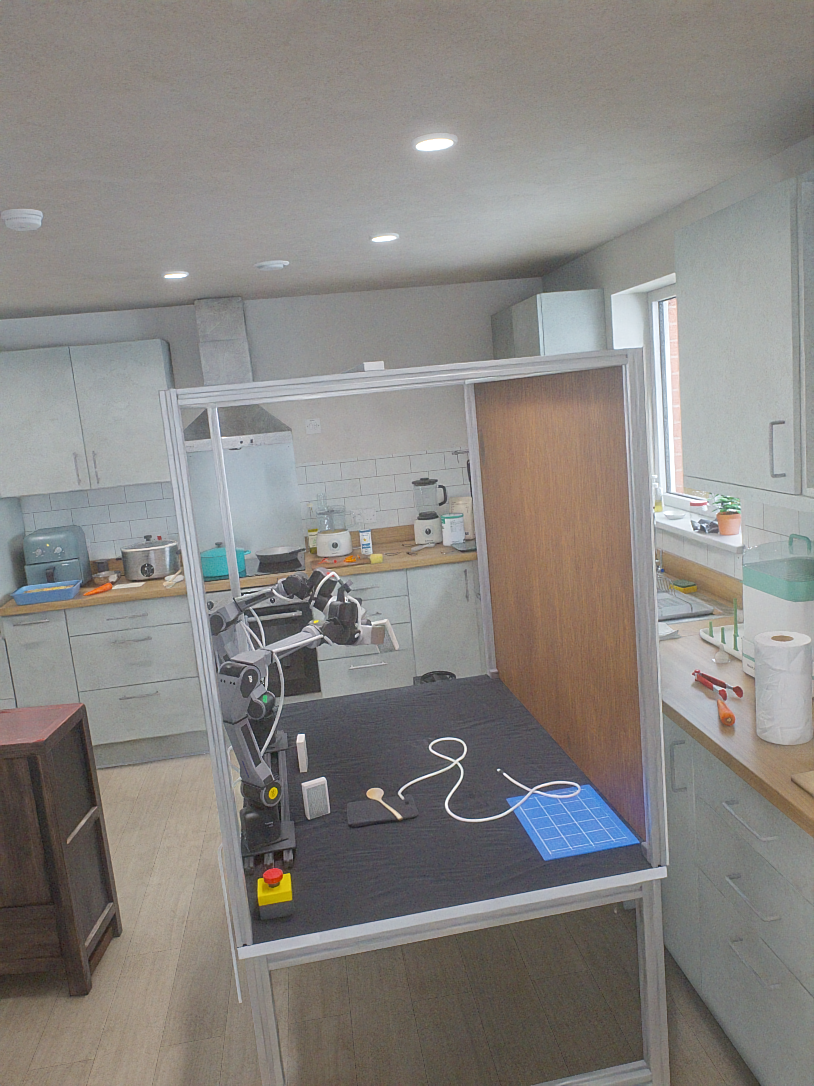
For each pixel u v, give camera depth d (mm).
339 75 1574
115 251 2992
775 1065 1855
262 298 4638
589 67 1653
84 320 4559
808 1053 1710
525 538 2526
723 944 2048
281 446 4794
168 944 2875
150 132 1788
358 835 2044
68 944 2628
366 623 2257
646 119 2028
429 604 4440
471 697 2889
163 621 4268
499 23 1414
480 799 2165
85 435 4344
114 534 4751
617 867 1809
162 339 4627
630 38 1530
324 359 4759
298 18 1326
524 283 4842
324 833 2069
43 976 2769
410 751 2498
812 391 1976
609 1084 1869
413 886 1810
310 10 1303
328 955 1706
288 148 1989
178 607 4267
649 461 1654
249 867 1915
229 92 1606
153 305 4503
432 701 2886
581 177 2549
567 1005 2421
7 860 2593
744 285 2145
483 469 2919
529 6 1361
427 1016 2430
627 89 1802
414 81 1640
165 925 2985
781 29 1554
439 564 4414
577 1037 2300
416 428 4888
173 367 4657
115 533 4751
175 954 2818
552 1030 2333
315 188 2381
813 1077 1701
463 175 2393
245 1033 2431
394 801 2174
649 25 1480
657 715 1740
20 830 2577
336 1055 2317
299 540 4890
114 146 1856
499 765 2350
